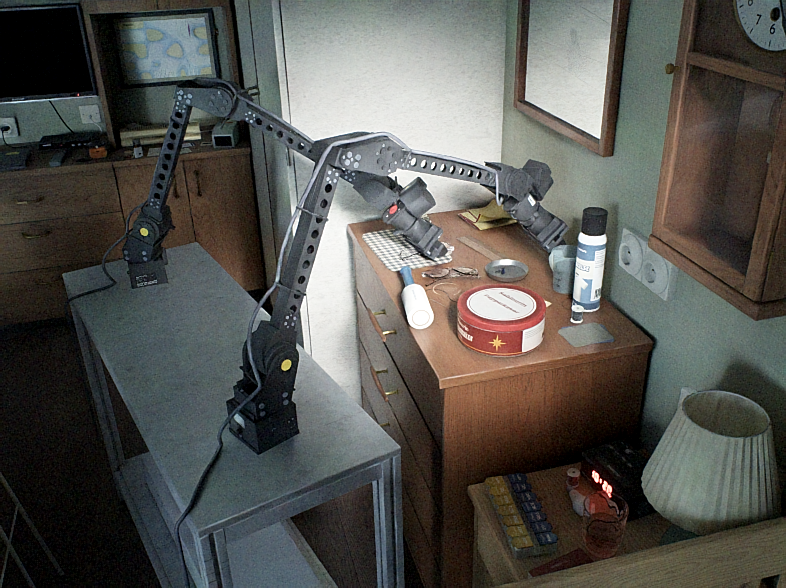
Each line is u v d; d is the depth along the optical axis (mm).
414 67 1955
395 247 1913
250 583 1752
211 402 1474
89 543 2216
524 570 1293
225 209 3283
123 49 3278
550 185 1674
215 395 1495
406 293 1598
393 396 1864
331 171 1265
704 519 1080
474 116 2057
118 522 2289
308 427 1395
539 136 1878
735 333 1267
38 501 2380
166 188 1831
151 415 1442
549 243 1680
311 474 1280
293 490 1246
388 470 1345
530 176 1608
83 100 3331
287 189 2051
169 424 1415
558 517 1401
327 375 1547
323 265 2134
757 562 1063
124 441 2636
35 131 3335
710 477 1065
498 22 1961
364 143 1300
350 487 1314
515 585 967
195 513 1206
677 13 1293
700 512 1080
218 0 3018
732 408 1161
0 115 3271
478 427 1469
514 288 1543
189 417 1433
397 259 1849
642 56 1409
